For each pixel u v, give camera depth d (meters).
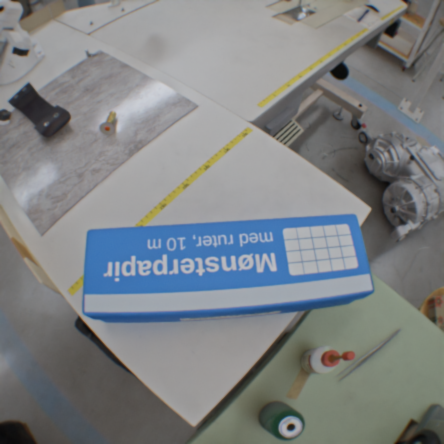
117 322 0.413
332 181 0.536
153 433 1.020
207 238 0.393
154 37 0.726
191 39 0.721
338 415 0.429
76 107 0.597
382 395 0.441
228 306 0.356
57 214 0.484
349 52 0.774
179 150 0.552
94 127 0.570
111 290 0.358
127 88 0.623
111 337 0.406
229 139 0.567
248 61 0.681
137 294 0.358
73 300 0.425
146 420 1.044
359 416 0.426
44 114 0.576
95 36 0.739
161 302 0.355
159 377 0.385
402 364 0.466
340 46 0.746
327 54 0.719
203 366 0.395
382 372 0.461
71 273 0.444
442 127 1.856
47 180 0.513
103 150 0.545
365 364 0.469
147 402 1.080
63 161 0.533
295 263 0.383
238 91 0.629
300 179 0.534
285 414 0.346
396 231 1.269
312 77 0.678
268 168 0.542
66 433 0.975
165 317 0.365
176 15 0.788
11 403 0.997
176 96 0.612
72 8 1.611
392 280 1.344
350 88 1.940
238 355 0.404
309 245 0.394
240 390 0.456
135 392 1.096
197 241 0.391
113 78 0.640
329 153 1.659
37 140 0.556
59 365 1.115
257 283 0.370
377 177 1.492
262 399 0.444
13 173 0.519
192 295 0.361
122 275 0.367
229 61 0.678
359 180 1.589
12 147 0.548
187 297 0.359
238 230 0.400
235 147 0.559
